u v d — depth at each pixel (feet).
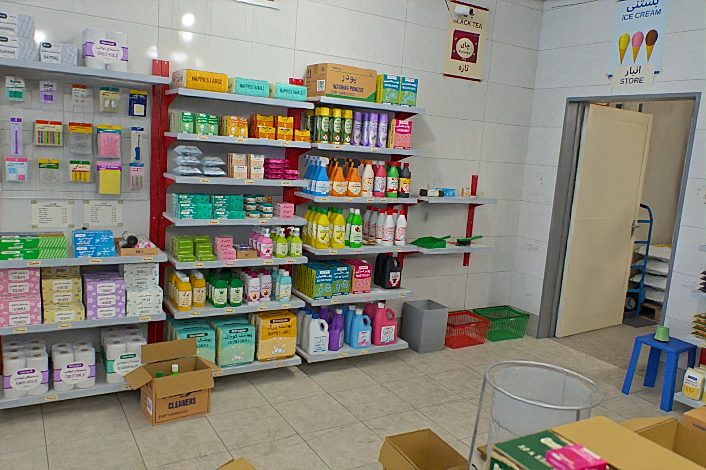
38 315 9.803
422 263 15.673
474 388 12.873
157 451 9.397
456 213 16.008
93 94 10.769
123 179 11.335
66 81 10.539
